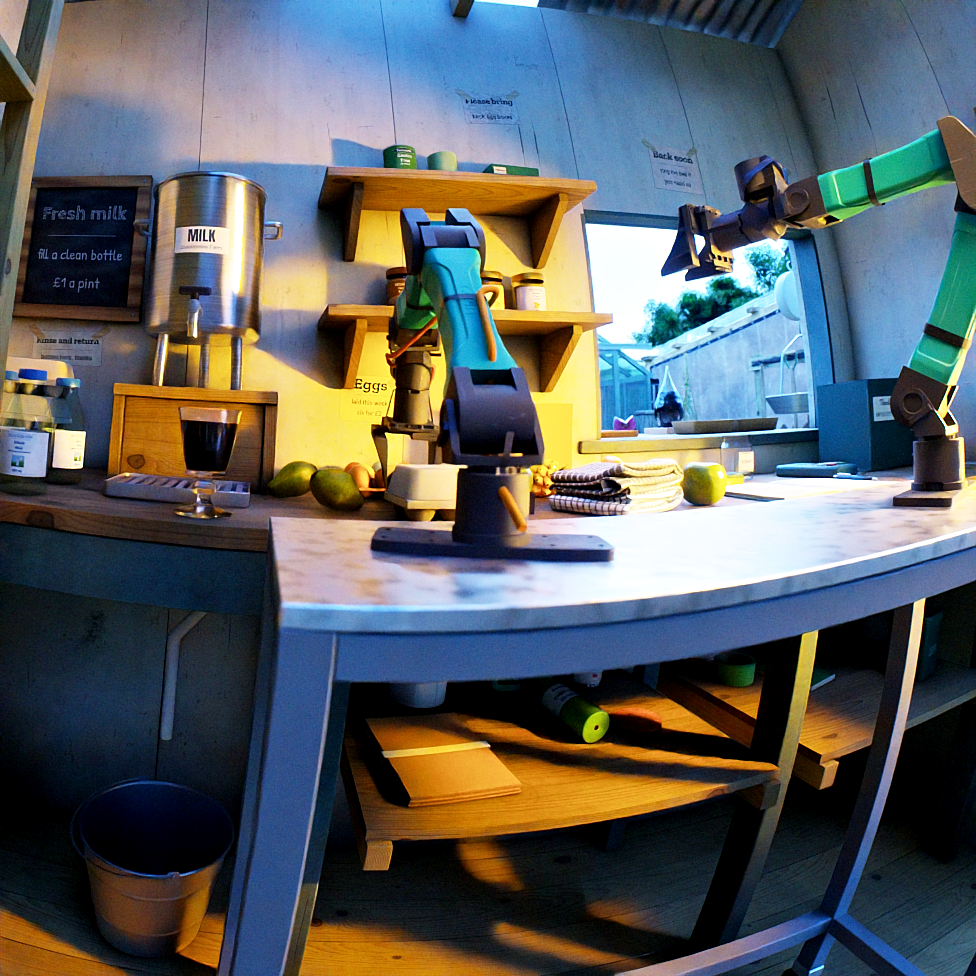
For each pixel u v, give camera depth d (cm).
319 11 141.3
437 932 62.2
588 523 48.7
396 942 61.5
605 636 25.0
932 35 61.6
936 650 43.8
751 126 113.4
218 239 102.5
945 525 21.3
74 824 98.6
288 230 128.2
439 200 116.1
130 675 109.7
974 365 56.6
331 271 124.4
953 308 30.3
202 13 146.7
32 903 72.0
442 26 134.8
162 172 136.7
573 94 124.6
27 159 73.7
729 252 66.2
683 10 124.0
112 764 104.7
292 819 25.3
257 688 51.1
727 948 28.5
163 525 65.3
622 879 62.6
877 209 86.1
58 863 84.7
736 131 114.0
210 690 106.4
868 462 69.9
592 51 126.4
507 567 34.8
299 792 25.7
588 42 127.2
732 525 38.7
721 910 38.3
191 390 99.9
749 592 23.3
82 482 94.9
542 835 83.4
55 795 104.2
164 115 140.5
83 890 77.4
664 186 114.9
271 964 22.3
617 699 77.3
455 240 61.8
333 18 140.1
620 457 103.3
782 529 33.5
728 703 64.2
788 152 109.6
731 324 395.5
